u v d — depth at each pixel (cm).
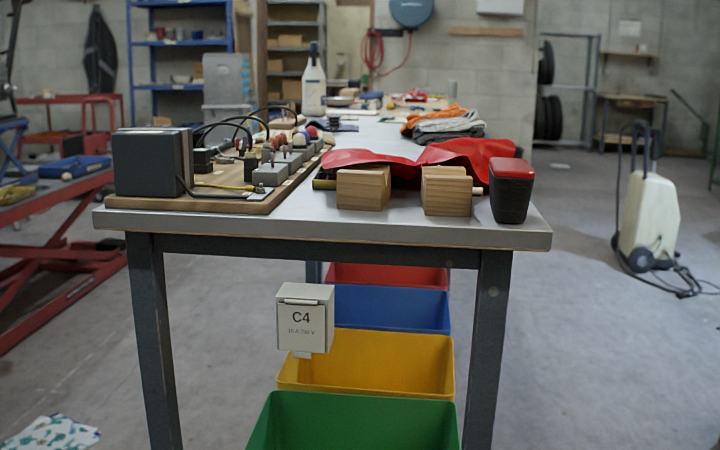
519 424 178.6
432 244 73.2
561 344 231.0
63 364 206.1
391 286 184.2
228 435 171.0
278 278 296.8
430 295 180.7
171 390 89.5
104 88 504.4
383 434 123.8
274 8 783.1
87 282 268.8
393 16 456.7
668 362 215.3
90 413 177.7
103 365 207.1
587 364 215.1
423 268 211.4
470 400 82.1
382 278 213.6
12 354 210.6
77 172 253.5
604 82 762.7
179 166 77.7
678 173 623.6
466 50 475.7
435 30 473.9
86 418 174.9
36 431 165.6
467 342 232.6
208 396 191.0
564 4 740.9
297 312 71.9
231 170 96.8
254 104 428.4
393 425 123.1
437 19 471.3
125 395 189.0
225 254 80.7
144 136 75.2
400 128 172.9
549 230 71.3
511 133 490.4
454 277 302.6
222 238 80.1
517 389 198.6
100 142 305.3
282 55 799.9
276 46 770.0
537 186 529.4
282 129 164.9
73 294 257.0
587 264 324.9
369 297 182.9
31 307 252.8
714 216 439.2
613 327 246.0
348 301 183.9
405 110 235.3
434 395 122.9
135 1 448.9
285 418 125.0
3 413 173.5
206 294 274.5
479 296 77.7
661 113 764.6
